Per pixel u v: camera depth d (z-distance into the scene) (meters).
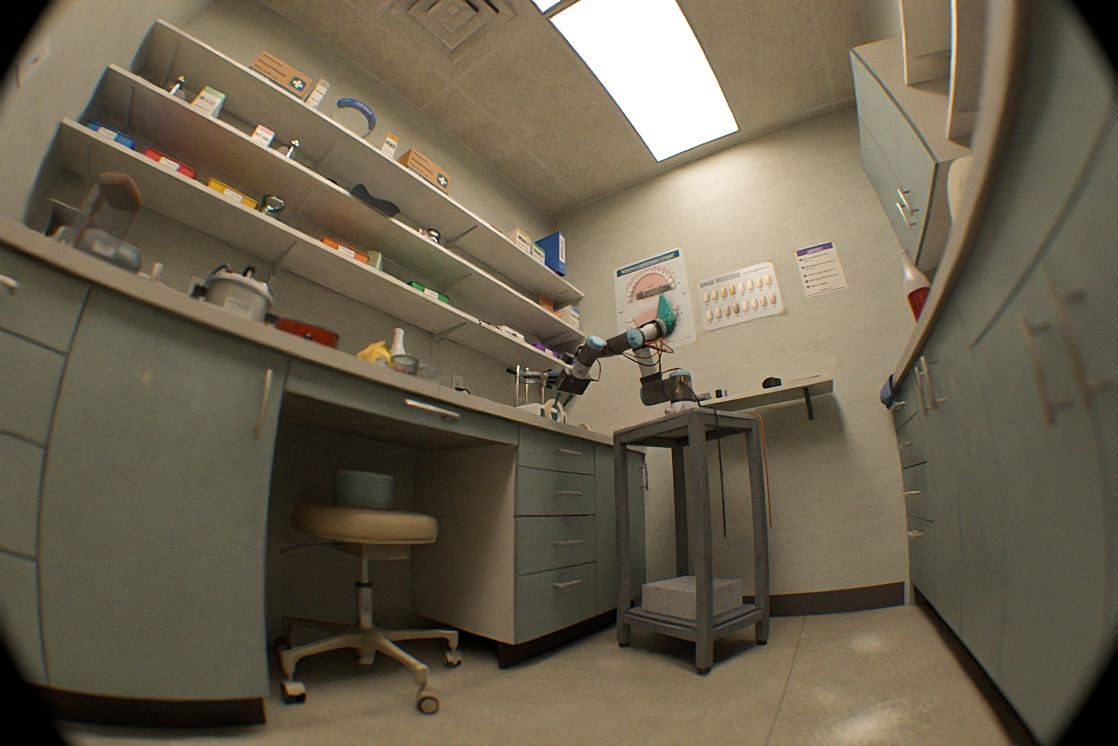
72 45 0.296
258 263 1.188
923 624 0.857
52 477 0.303
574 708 0.809
